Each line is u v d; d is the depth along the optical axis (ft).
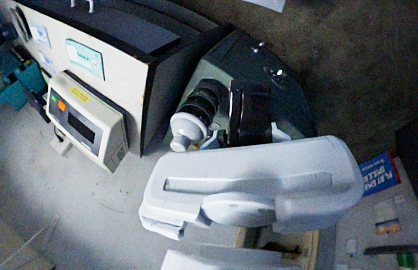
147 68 0.591
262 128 0.489
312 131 1.243
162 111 1.614
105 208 1.253
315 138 0.334
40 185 0.857
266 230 6.375
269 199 0.247
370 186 2.659
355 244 2.035
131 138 1.307
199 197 0.323
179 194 0.349
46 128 1.180
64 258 0.616
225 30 2.152
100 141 0.824
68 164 1.222
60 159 1.177
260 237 6.367
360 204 2.783
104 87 0.811
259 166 0.339
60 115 0.753
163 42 0.746
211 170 0.386
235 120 0.479
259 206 0.235
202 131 0.732
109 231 1.134
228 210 0.275
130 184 1.558
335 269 2.017
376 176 2.544
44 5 0.384
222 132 0.573
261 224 0.309
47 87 1.138
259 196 0.245
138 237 1.266
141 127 1.048
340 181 0.204
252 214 0.263
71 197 1.071
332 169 0.240
